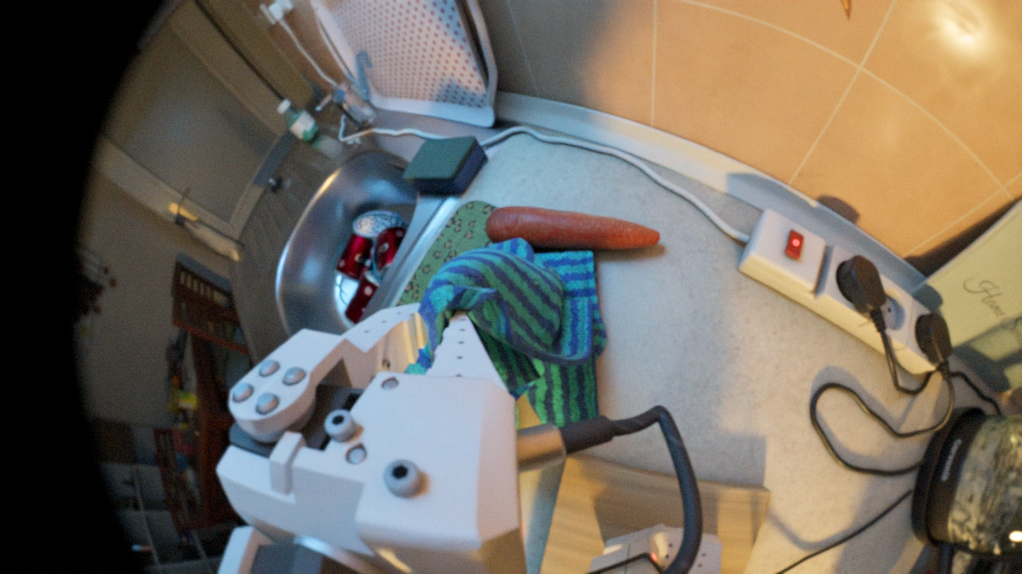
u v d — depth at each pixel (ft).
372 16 0.677
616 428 0.255
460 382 0.194
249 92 1.583
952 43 0.180
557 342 0.753
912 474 0.628
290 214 1.211
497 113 1.128
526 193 1.001
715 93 0.694
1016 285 0.370
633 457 0.752
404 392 0.169
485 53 0.726
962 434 0.532
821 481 0.679
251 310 1.041
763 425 0.748
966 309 0.574
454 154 0.959
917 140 0.425
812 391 0.759
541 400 0.757
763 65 0.537
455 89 1.042
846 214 0.792
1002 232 0.344
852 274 0.648
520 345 0.429
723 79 0.638
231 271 1.171
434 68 0.946
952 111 0.295
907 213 0.613
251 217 1.320
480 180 1.038
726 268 0.878
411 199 1.623
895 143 0.479
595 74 0.819
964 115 0.275
